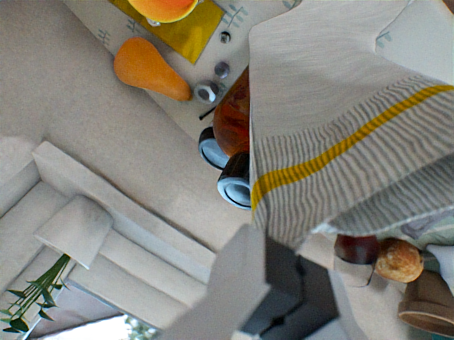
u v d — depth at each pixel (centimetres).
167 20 21.7
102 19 34.0
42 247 38.9
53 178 37.9
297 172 8.4
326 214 6.0
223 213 49.0
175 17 21.3
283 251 5.8
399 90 8.0
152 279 45.0
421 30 21.6
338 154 7.9
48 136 37.7
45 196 41.1
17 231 37.1
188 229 44.1
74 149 39.2
